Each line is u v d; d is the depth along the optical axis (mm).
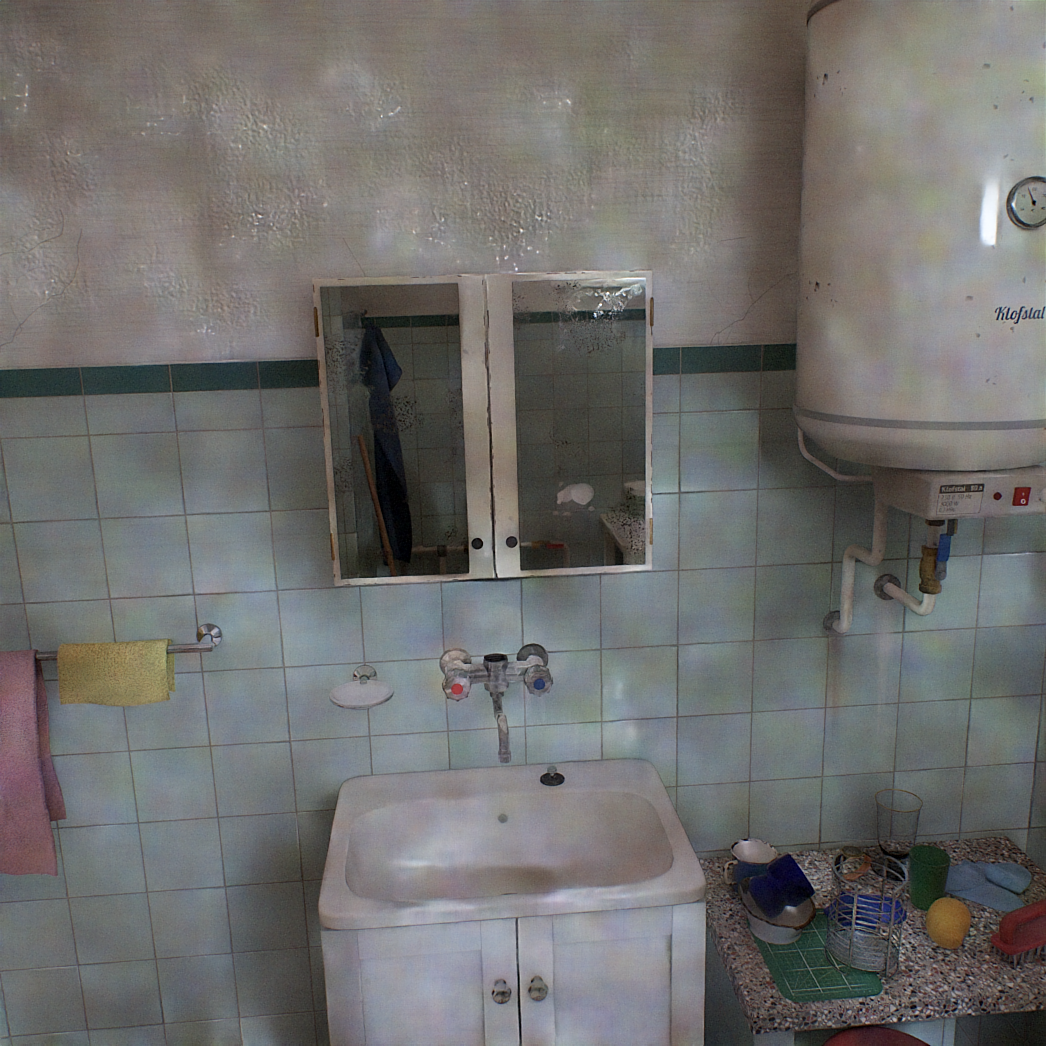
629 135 1749
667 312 1824
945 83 1345
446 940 1563
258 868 2000
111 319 1744
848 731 2044
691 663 1980
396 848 1862
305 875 2013
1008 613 2014
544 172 1751
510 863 1879
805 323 1597
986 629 2018
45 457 1782
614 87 1729
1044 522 1976
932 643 2015
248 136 1696
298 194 1724
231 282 1748
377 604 1897
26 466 1783
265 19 1658
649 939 1603
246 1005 2068
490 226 1763
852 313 1487
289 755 1952
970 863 2011
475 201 1752
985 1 1308
